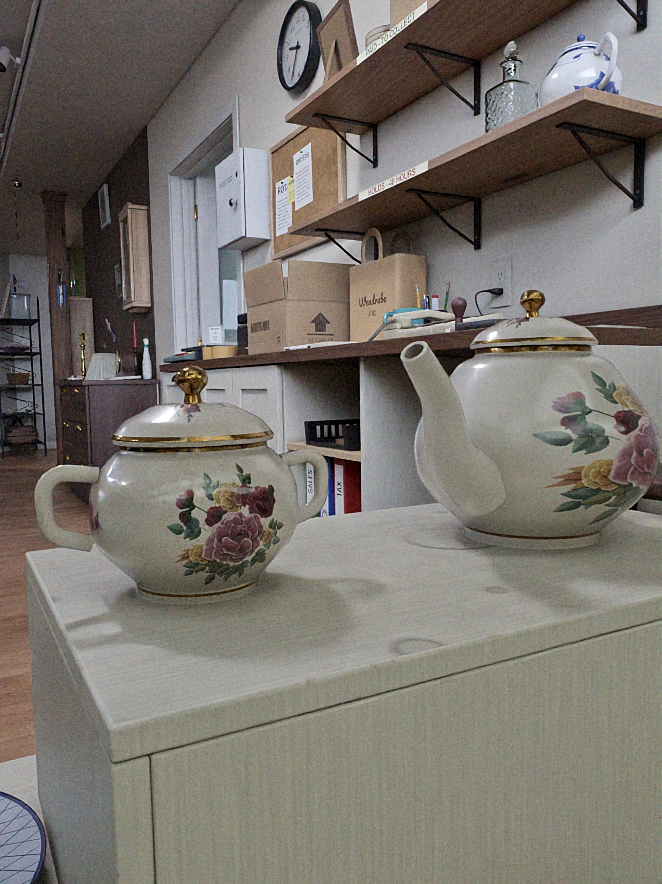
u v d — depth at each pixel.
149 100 4.198
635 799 0.328
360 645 0.272
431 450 0.375
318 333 2.201
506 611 0.308
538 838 0.299
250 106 3.099
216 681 0.241
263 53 2.949
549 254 1.633
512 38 1.679
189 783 0.223
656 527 0.474
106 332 6.076
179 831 0.222
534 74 1.642
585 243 1.540
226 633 0.288
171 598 0.327
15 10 3.583
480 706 0.278
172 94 4.076
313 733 0.243
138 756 0.215
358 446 1.773
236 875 0.233
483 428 0.399
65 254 6.207
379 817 0.259
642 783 0.329
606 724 0.315
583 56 1.285
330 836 0.249
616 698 0.317
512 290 1.745
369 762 0.255
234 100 3.223
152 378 4.811
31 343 9.038
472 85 1.830
